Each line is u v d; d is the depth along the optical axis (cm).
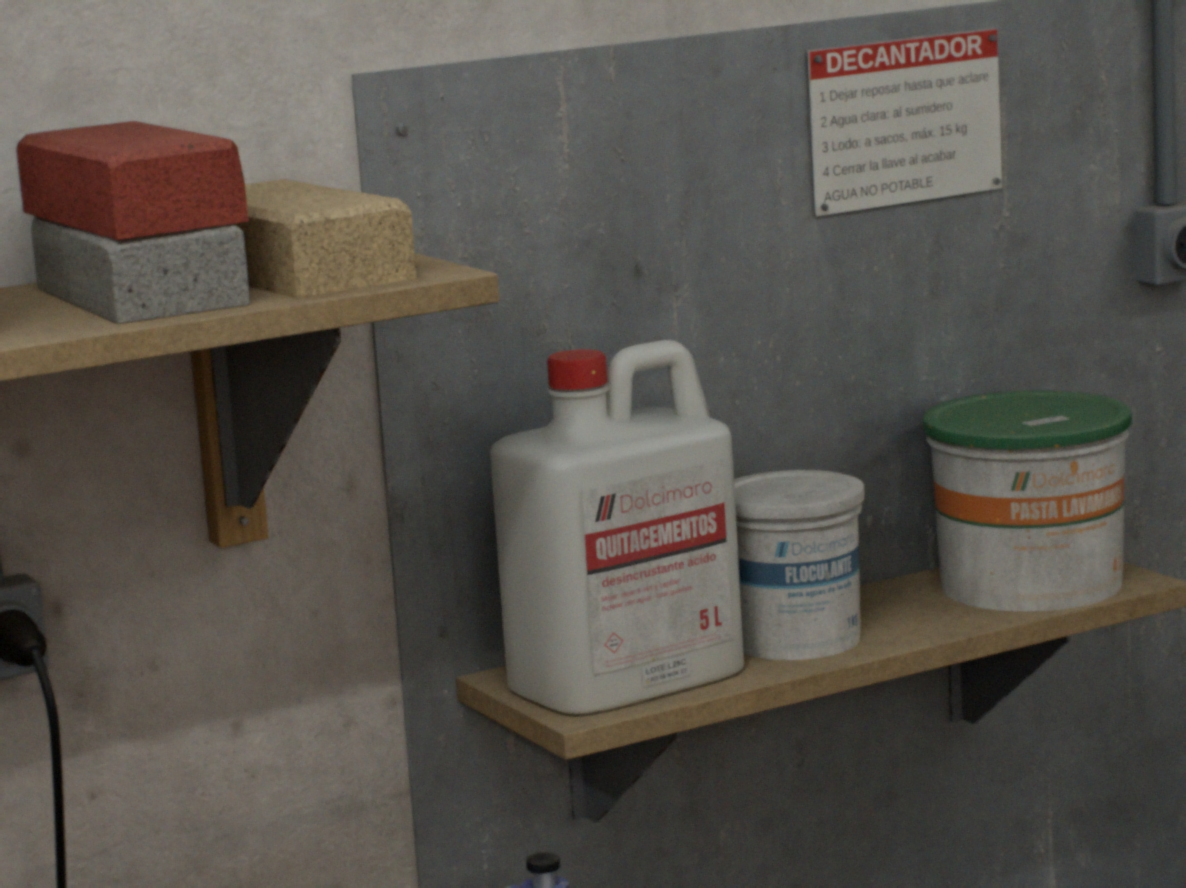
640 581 234.3
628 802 258.5
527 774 252.6
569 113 243.4
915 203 262.9
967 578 257.6
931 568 271.0
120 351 197.3
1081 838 286.2
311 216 205.7
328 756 243.1
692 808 262.1
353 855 245.9
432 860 249.3
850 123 257.3
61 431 226.3
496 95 239.7
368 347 238.4
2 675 223.4
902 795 274.0
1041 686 280.3
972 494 254.7
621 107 245.9
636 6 245.5
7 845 230.0
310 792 242.8
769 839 267.0
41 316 205.1
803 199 256.7
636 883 260.4
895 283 263.3
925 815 275.8
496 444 237.0
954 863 278.6
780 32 252.5
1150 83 274.2
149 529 231.4
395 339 238.9
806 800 268.4
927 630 251.7
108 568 230.3
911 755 273.7
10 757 228.9
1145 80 273.8
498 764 251.0
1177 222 273.9
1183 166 278.0
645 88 246.7
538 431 238.8
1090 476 253.2
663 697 238.0
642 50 245.9
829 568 244.4
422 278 210.8
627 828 258.9
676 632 237.2
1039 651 262.7
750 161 253.3
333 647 241.5
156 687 234.1
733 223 253.5
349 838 245.4
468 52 238.3
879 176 259.9
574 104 243.5
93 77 222.7
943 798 276.5
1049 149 269.5
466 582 246.3
